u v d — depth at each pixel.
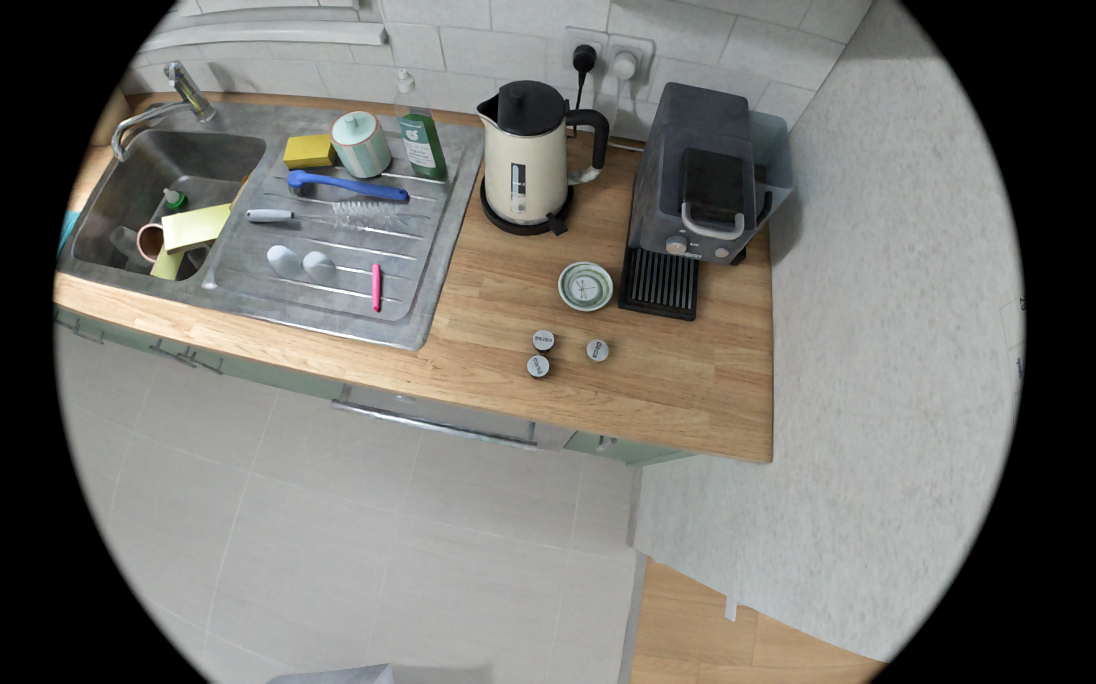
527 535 1.418
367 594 1.330
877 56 0.511
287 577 1.335
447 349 0.703
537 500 1.460
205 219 0.873
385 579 1.350
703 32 0.638
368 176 0.826
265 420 1.531
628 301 0.711
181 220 0.852
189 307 0.719
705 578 0.787
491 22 0.694
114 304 0.717
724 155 0.540
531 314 0.730
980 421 0.304
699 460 0.959
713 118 0.598
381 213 0.765
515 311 0.732
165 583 1.288
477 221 0.798
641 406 0.676
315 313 0.719
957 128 0.361
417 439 1.526
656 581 1.370
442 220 0.795
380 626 1.295
